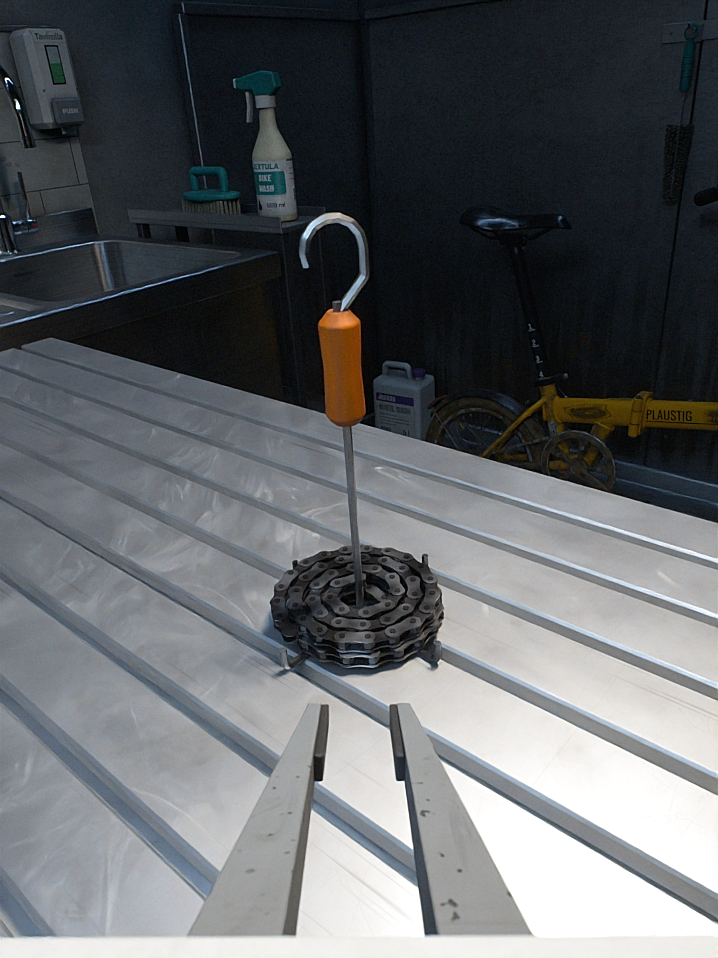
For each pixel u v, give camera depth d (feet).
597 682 1.118
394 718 0.575
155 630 1.301
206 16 5.836
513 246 5.588
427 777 0.453
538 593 1.323
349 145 7.487
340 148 7.396
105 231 5.695
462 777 0.979
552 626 1.264
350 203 7.721
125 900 0.857
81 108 4.974
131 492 1.783
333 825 0.928
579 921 0.801
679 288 6.267
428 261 7.786
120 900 0.858
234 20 6.048
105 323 3.641
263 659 1.214
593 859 0.864
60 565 1.512
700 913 0.803
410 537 1.518
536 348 5.738
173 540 1.570
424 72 6.953
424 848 0.365
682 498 6.893
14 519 1.701
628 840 0.883
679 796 0.932
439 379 8.338
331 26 6.891
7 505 1.765
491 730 1.048
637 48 5.741
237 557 1.546
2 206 4.855
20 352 2.937
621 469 7.238
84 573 1.479
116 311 3.672
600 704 1.078
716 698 1.105
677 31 5.510
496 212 5.554
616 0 5.700
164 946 0.193
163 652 1.247
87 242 5.253
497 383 7.854
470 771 1.025
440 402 6.523
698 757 0.983
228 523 1.619
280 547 1.517
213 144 6.194
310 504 1.671
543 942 0.194
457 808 0.410
